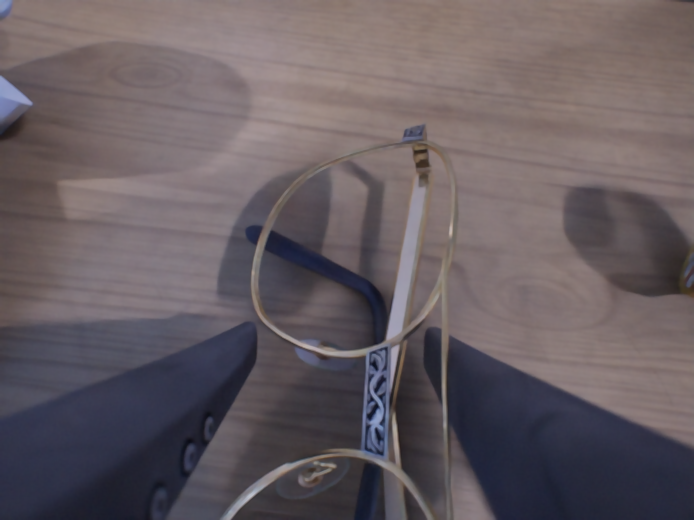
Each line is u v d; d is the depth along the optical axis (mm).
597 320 134
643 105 189
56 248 141
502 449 56
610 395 122
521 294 138
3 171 157
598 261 146
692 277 134
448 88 191
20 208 148
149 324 128
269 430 114
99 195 153
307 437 113
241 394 119
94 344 124
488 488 60
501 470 56
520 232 151
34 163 159
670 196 162
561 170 167
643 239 151
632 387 124
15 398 116
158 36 203
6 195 151
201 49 199
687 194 163
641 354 129
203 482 107
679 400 122
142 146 166
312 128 174
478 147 172
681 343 131
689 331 134
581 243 149
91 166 160
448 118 181
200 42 202
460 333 130
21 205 149
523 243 149
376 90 188
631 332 133
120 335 126
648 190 163
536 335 131
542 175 166
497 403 62
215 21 211
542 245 148
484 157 169
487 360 79
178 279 136
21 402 116
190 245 143
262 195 155
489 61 202
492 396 64
